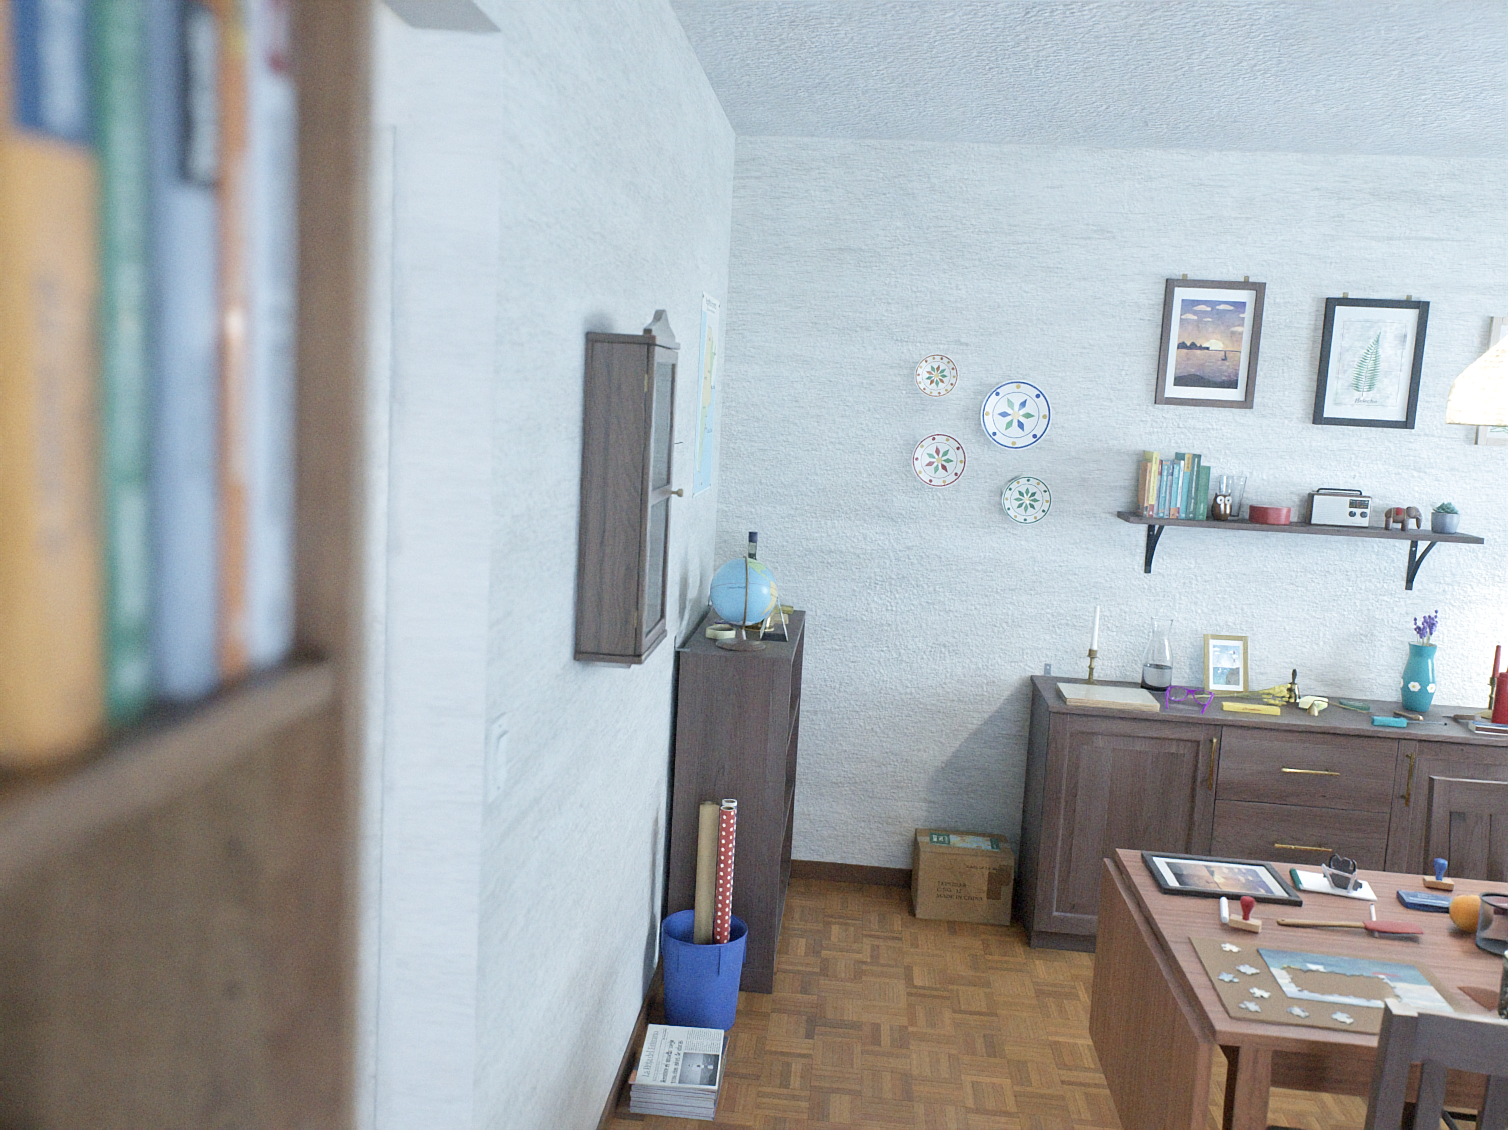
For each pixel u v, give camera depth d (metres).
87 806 0.363
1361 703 4.249
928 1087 3.302
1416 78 3.266
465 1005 1.859
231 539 0.478
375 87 0.518
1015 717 4.535
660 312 2.389
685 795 3.715
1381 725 4.008
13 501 0.362
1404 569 4.354
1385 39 2.950
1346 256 4.253
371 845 1.838
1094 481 4.414
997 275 4.363
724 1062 3.293
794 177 4.387
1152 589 4.439
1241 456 4.359
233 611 0.483
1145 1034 2.464
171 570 0.448
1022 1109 3.226
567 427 2.193
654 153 2.862
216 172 0.453
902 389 4.437
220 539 0.477
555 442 2.115
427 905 1.846
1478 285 4.227
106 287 0.398
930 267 4.381
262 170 0.486
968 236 4.357
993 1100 3.259
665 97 2.959
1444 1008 2.218
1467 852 3.992
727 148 4.194
